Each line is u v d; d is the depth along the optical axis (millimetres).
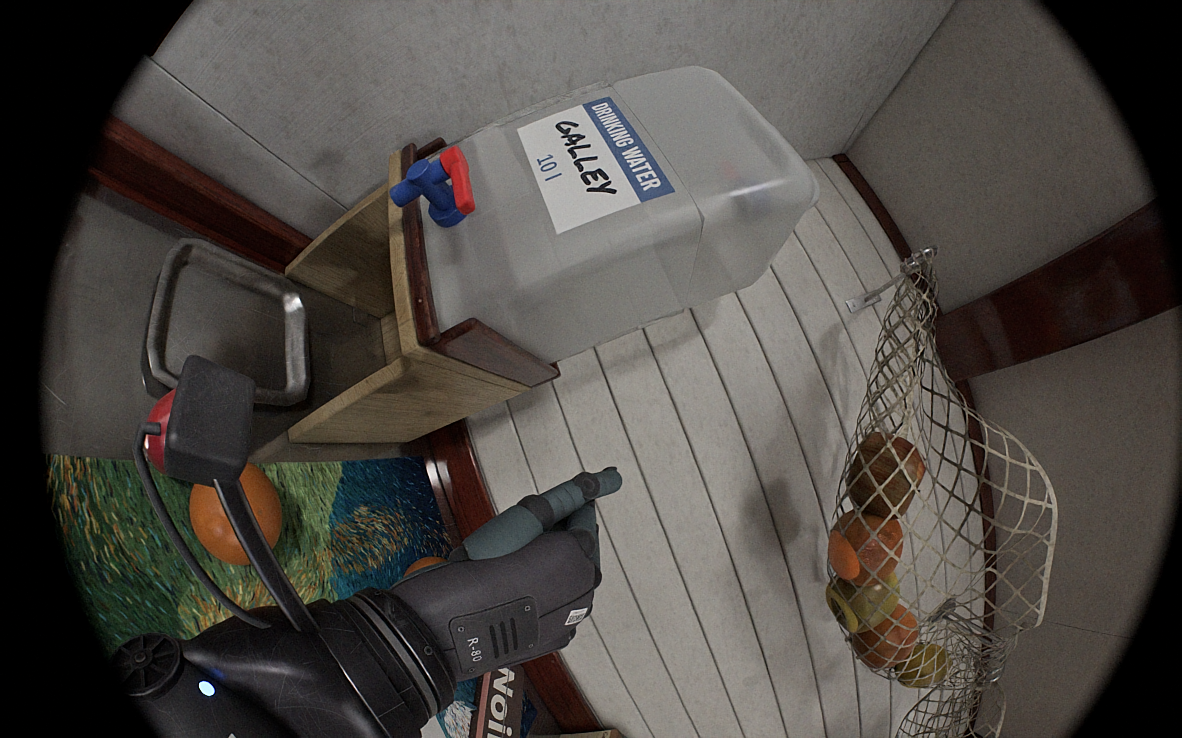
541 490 458
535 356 317
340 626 67
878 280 437
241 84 77
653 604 419
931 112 252
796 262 456
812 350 441
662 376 463
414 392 259
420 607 98
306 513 218
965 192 274
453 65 186
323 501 244
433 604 101
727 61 256
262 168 160
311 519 221
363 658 63
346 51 120
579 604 145
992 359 299
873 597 213
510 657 117
